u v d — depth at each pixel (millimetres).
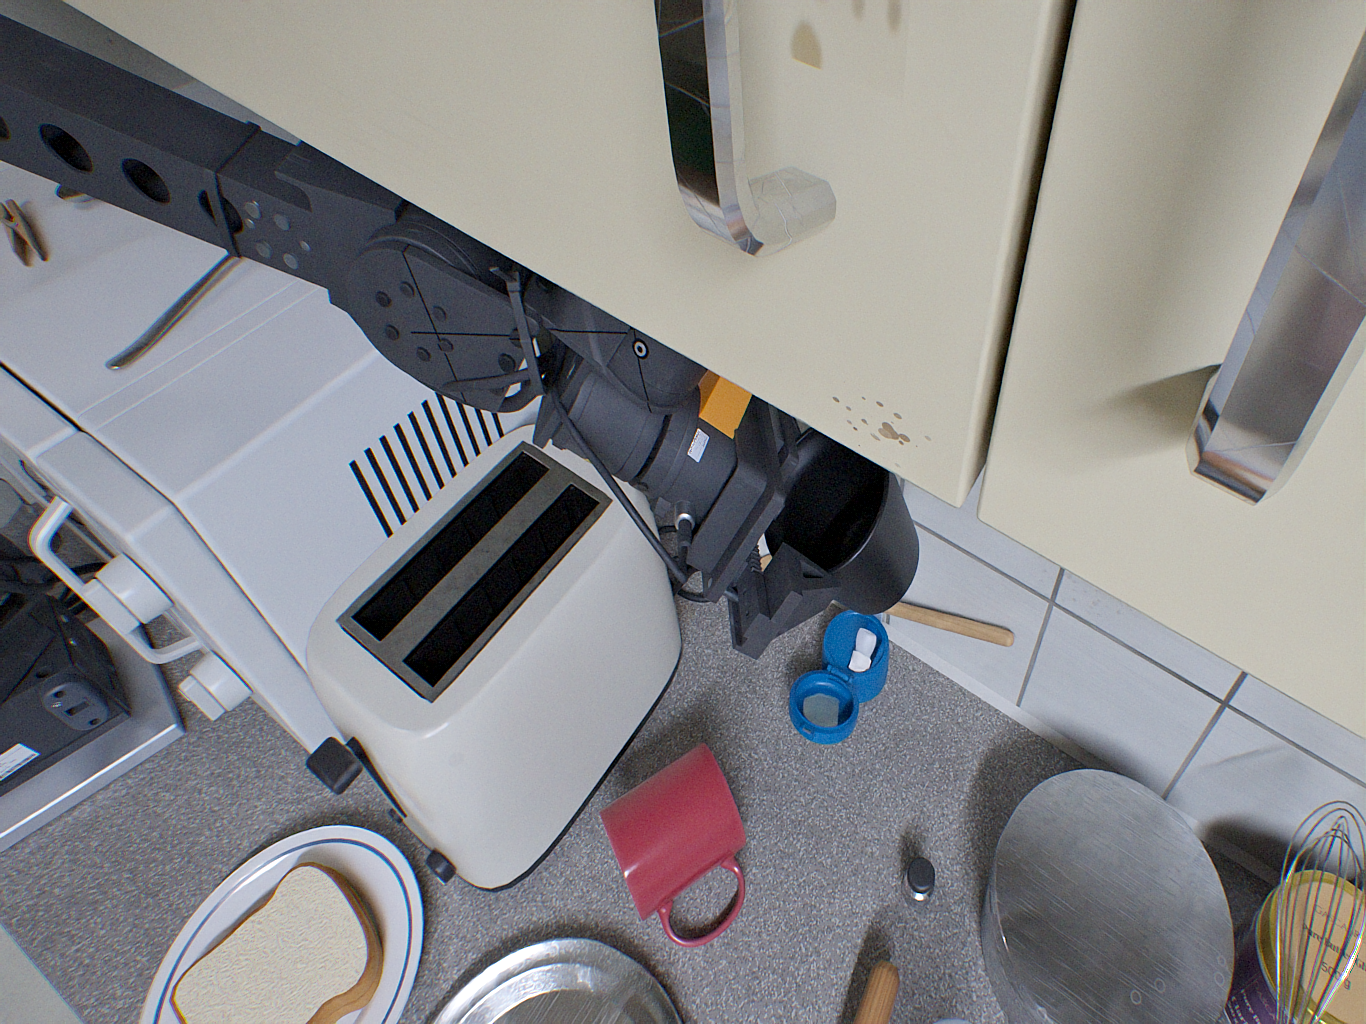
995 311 134
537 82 165
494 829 574
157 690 703
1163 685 614
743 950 618
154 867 635
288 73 219
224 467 512
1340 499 117
